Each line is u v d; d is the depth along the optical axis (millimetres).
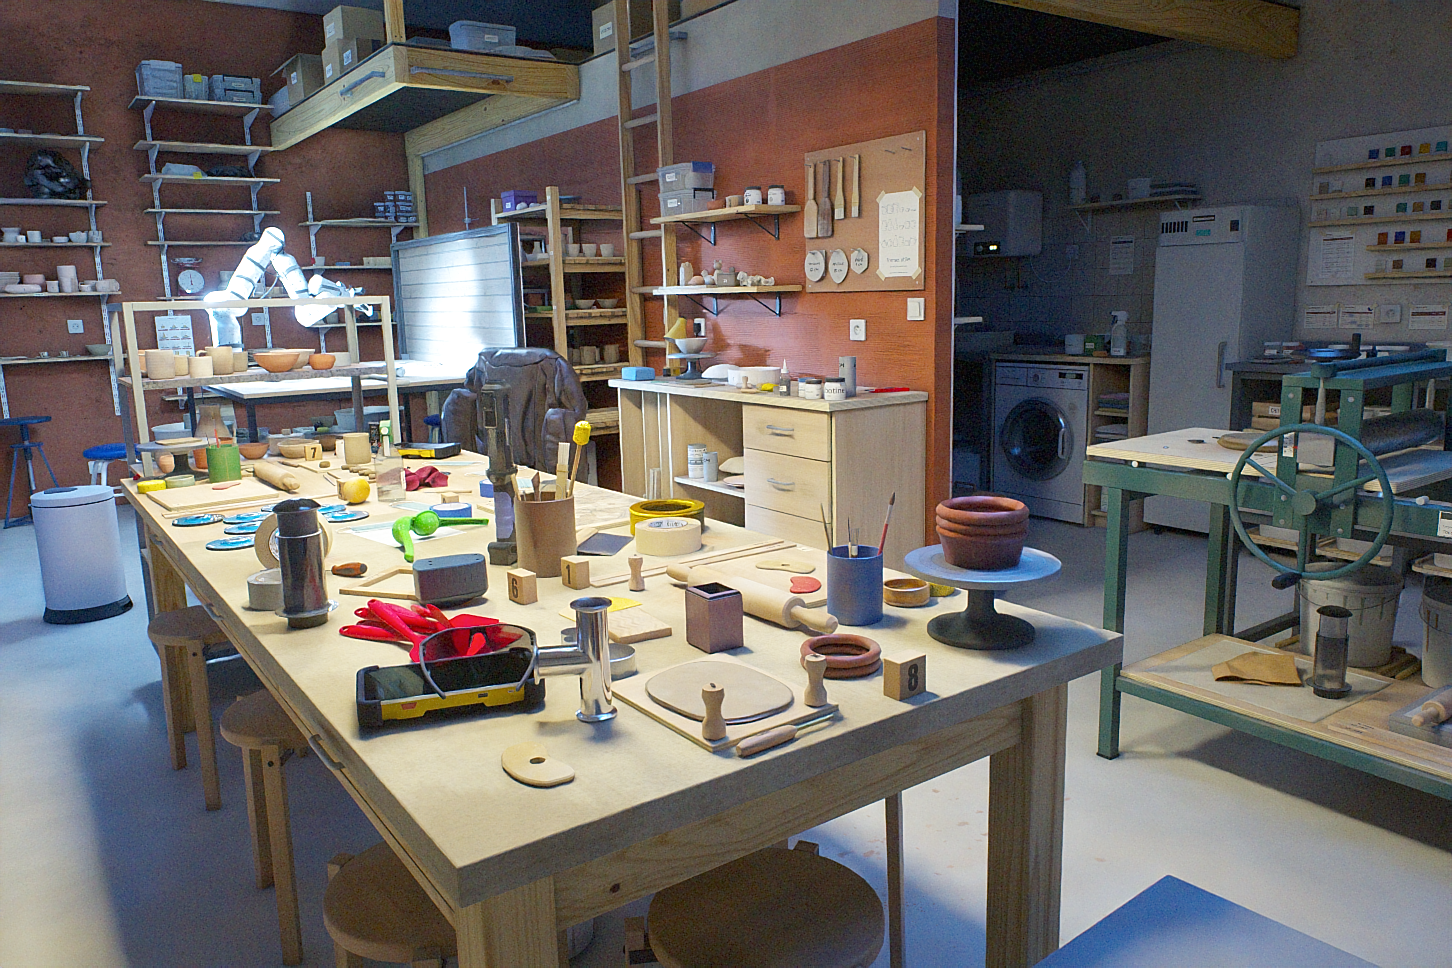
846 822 2535
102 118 6573
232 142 7014
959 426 6886
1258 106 5070
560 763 1116
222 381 3302
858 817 2557
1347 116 4755
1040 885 1560
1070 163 5963
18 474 6560
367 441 3219
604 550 2046
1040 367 5608
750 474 3986
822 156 4090
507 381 4054
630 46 5151
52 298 6545
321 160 7353
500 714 1270
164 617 2802
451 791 1074
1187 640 3741
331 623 1649
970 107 6494
